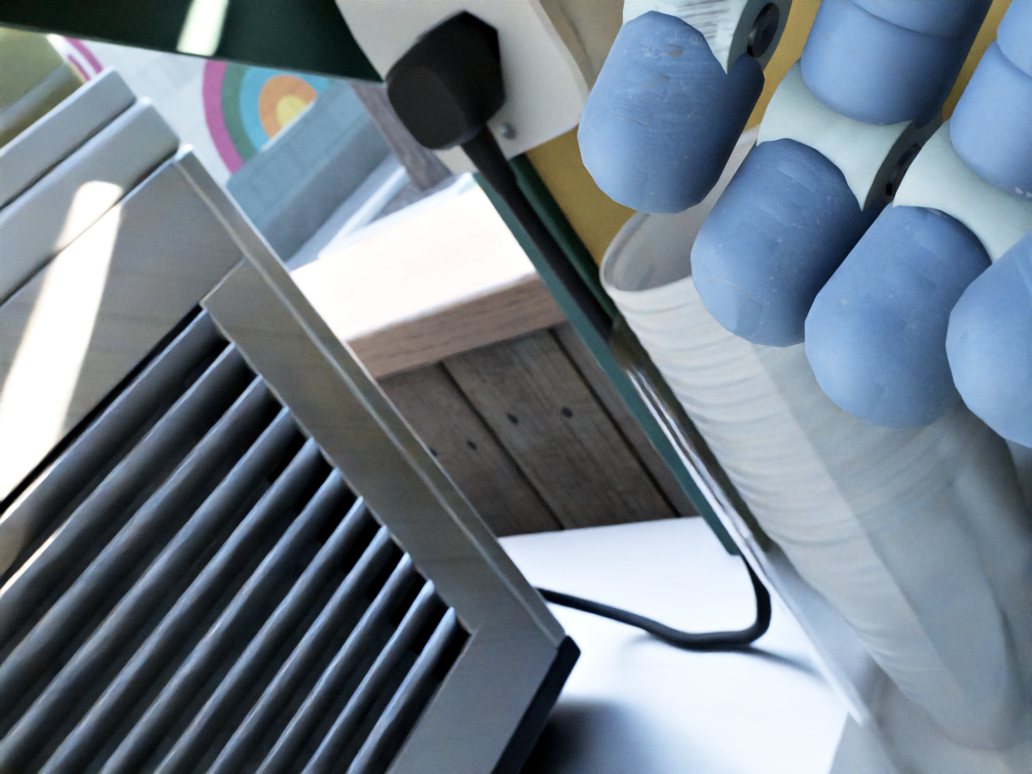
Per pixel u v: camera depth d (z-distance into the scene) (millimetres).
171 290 411
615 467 685
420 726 458
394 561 538
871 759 398
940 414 95
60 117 394
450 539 482
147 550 397
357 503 451
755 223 104
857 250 97
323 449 445
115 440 393
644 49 107
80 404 382
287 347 441
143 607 390
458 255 688
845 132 102
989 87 87
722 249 106
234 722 457
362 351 703
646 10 108
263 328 435
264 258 439
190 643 449
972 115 88
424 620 472
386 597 456
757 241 104
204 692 450
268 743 465
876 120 100
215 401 421
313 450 442
